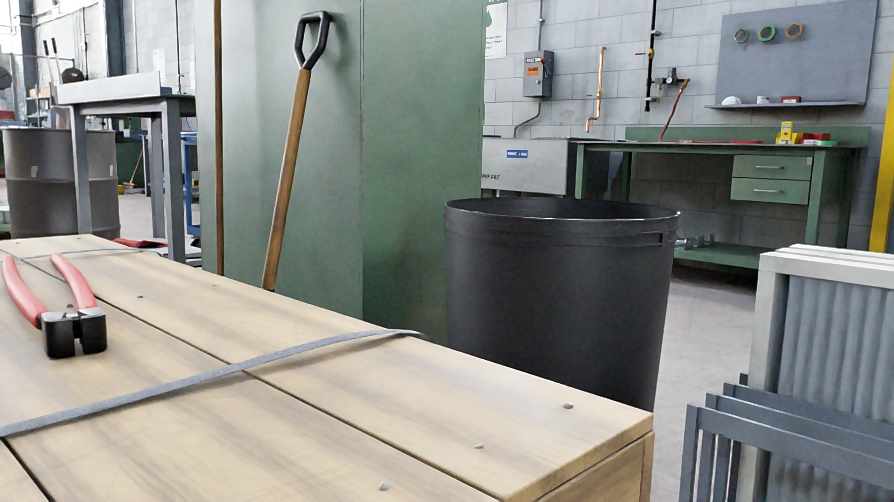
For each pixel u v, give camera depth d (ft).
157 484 1.107
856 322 3.737
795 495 4.094
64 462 1.174
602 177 16.553
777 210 14.285
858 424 3.655
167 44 34.230
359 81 5.419
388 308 5.906
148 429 1.315
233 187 7.060
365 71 5.388
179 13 32.945
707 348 9.298
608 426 1.375
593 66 17.057
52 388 1.517
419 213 6.028
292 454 1.224
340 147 5.685
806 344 3.941
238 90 6.787
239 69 6.732
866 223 13.146
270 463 1.188
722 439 4.191
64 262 2.714
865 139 12.862
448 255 4.966
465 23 6.135
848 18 12.962
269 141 6.469
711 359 8.811
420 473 1.164
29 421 1.316
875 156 12.928
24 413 1.377
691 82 15.318
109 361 1.708
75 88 10.026
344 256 5.800
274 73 6.288
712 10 14.825
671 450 6.116
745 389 4.071
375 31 5.408
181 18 32.848
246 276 7.054
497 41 19.144
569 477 1.224
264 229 6.700
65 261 2.739
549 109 18.135
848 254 4.128
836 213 13.499
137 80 8.382
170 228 8.440
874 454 3.383
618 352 4.467
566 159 15.374
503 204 5.867
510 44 18.843
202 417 1.377
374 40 5.413
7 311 2.169
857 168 13.161
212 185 7.389
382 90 5.539
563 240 4.250
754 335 4.065
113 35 37.956
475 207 5.699
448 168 6.221
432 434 1.318
